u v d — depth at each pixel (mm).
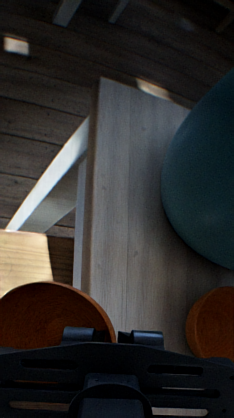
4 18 917
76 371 197
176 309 443
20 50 969
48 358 193
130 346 191
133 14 1157
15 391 202
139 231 410
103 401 163
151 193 414
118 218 396
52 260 662
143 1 1172
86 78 1100
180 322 447
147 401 167
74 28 1047
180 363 196
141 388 202
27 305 318
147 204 413
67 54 1052
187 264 446
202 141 276
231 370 198
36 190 667
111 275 398
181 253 441
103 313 273
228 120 241
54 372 197
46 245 654
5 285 625
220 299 443
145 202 411
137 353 193
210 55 1375
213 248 368
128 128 391
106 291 397
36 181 1068
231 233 319
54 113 1065
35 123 1039
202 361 196
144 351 193
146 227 414
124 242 402
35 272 649
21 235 629
